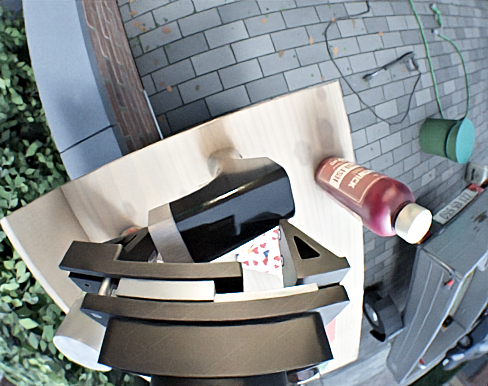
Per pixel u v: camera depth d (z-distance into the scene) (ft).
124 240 0.337
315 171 0.991
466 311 3.851
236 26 3.078
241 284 0.244
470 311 3.664
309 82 3.437
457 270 2.012
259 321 0.190
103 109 1.715
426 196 4.483
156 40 2.987
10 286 0.822
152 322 0.183
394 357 3.947
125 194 0.914
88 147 1.779
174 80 3.193
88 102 1.677
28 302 1.053
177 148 0.892
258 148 0.932
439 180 4.436
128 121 2.245
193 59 3.145
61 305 0.598
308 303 0.194
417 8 3.203
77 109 1.675
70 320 0.387
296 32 3.194
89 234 0.942
